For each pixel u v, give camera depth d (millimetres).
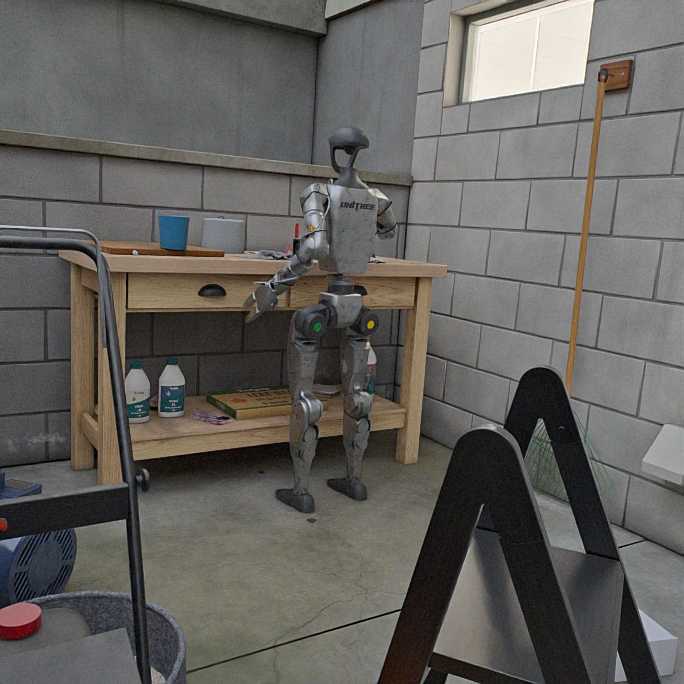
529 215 2856
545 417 1193
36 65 3463
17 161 2589
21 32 3407
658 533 2427
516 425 1214
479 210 3100
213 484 2710
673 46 2323
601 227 2570
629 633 1187
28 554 1682
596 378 2613
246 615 1844
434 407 3411
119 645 735
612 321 2546
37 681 683
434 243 3365
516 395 1207
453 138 3225
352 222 2384
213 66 3908
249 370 3228
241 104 4028
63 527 1138
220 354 3144
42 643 940
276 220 3165
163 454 2504
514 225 2929
